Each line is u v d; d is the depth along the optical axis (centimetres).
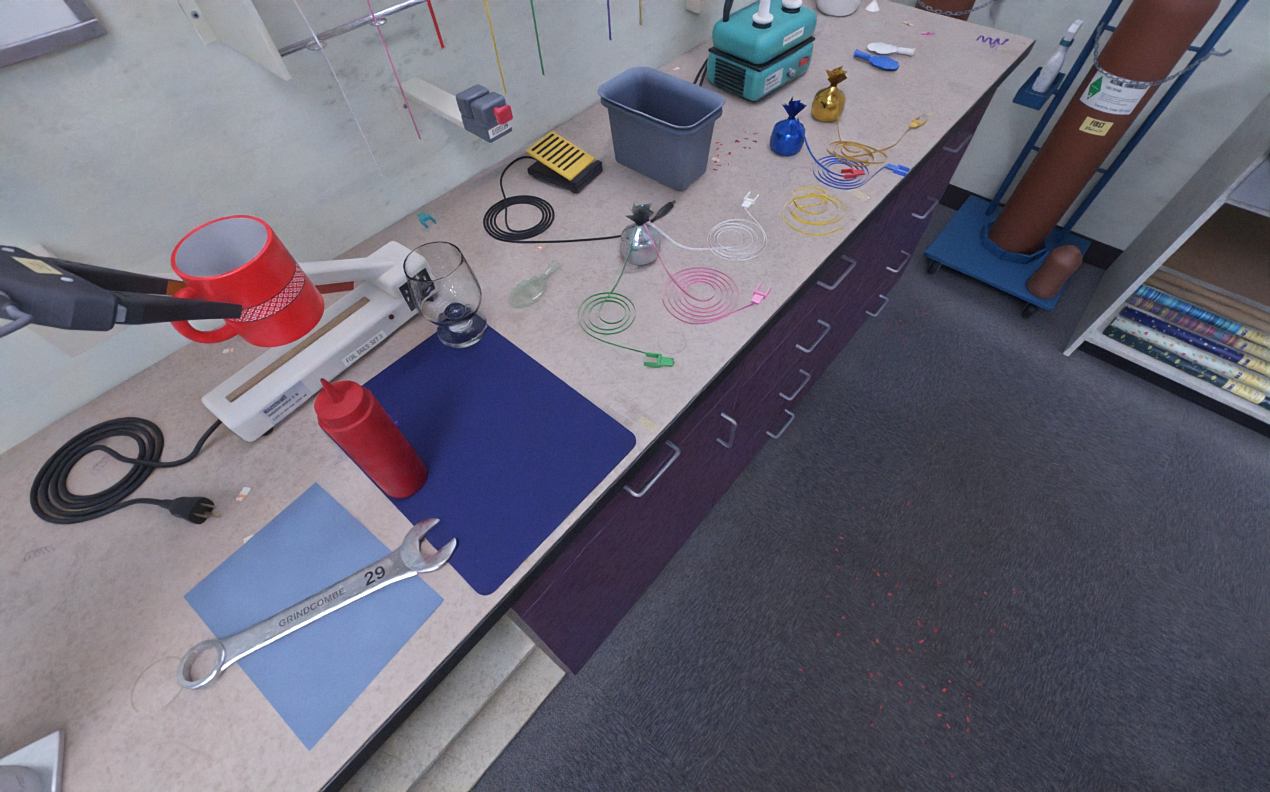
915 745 123.8
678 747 124.4
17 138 57.2
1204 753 121.9
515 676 124.0
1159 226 175.8
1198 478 160.6
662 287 85.4
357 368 77.1
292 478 67.2
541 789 120.4
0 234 59.9
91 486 67.1
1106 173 179.8
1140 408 175.1
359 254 91.4
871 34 136.3
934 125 111.3
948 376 183.9
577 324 81.2
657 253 85.4
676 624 139.8
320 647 55.8
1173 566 146.0
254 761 50.3
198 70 65.4
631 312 82.4
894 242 147.5
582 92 114.4
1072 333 193.9
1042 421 173.0
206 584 59.7
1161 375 177.0
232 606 58.3
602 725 127.2
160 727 52.0
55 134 59.1
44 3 53.1
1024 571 145.9
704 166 100.5
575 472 66.5
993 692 129.6
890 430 172.1
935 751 123.1
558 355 77.8
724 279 85.9
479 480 66.1
